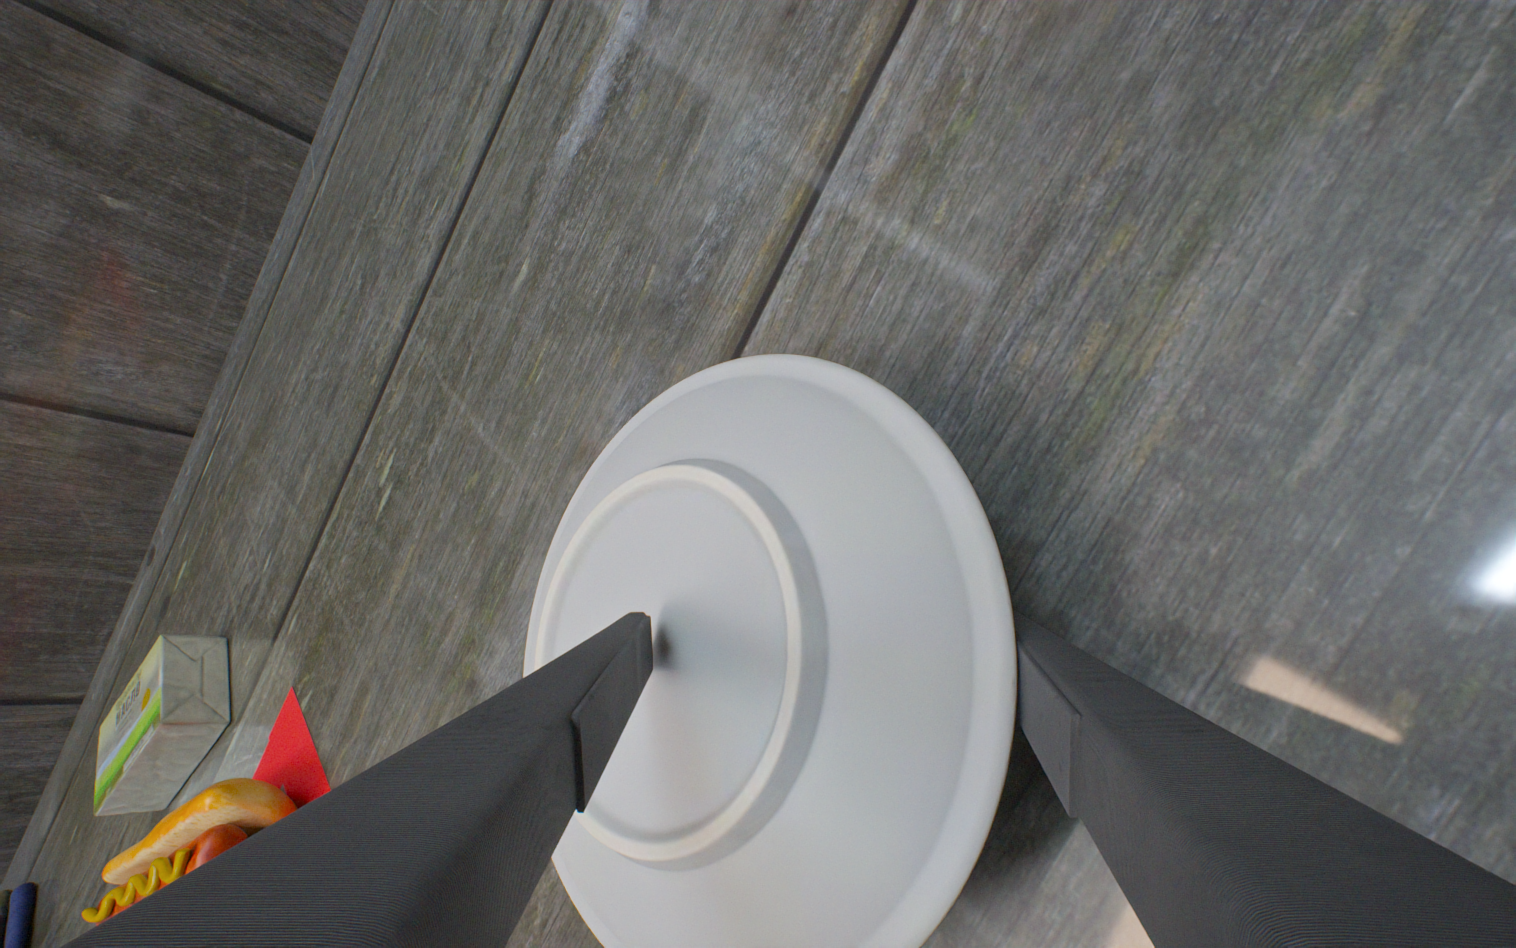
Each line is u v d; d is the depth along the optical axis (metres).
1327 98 0.168
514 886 0.095
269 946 0.068
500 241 0.393
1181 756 0.098
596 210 0.342
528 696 0.124
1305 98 0.171
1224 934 0.073
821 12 0.277
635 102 0.341
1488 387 0.142
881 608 0.148
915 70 0.243
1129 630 0.170
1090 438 0.184
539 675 0.133
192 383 0.652
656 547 0.182
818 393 0.178
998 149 0.218
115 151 0.567
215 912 0.073
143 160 0.577
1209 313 0.174
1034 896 0.171
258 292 0.639
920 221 0.230
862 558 0.153
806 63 0.276
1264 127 0.175
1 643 0.650
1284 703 0.150
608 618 0.188
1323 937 0.066
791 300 0.256
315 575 0.449
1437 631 0.139
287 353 0.562
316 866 0.079
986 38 0.228
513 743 0.107
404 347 0.438
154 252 0.602
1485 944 0.065
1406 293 0.152
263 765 0.438
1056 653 0.137
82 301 0.590
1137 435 0.178
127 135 0.567
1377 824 0.082
